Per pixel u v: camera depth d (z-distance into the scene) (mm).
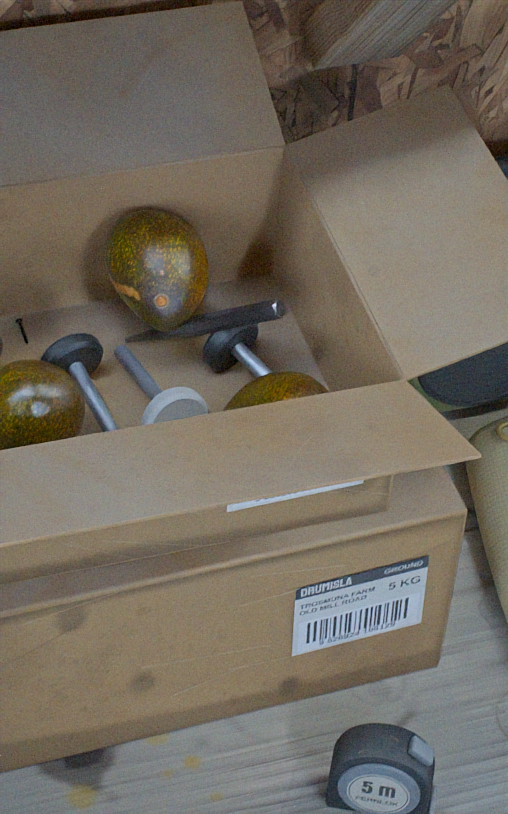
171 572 1411
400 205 1480
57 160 1510
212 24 1580
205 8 1584
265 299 1608
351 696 1565
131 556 1412
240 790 1499
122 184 1524
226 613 1456
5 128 1514
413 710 1559
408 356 1386
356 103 1762
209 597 1438
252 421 1326
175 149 1530
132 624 1430
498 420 1723
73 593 1393
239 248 1601
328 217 1487
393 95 1769
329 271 1488
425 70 1761
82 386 1497
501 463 1688
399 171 1503
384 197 1489
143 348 1561
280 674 1527
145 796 1491
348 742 1462
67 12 1609
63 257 1555
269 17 1672
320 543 1439
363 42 1615
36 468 1280
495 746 1540
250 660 1503
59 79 1538
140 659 1460
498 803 1504
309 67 1720
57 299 1582
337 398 1352
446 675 1584
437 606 1535
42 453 1300
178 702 1509
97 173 1512
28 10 1596
